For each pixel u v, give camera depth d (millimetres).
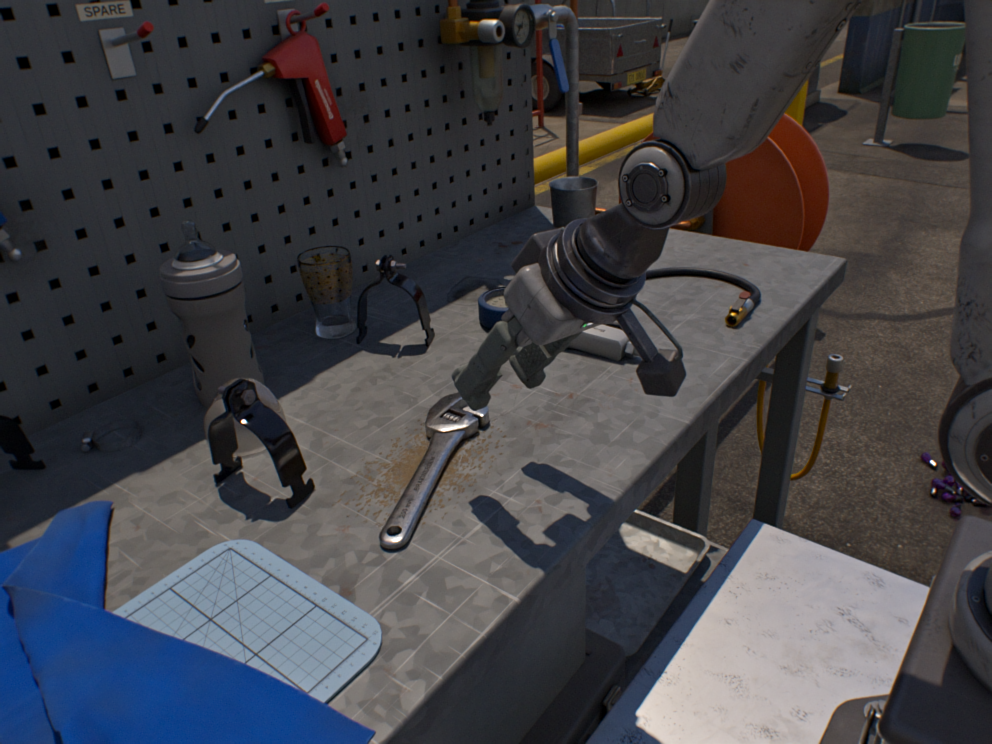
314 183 917
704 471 1550
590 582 1280
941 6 7962
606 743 609
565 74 1103
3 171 652
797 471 1999
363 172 975
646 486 640
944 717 379
